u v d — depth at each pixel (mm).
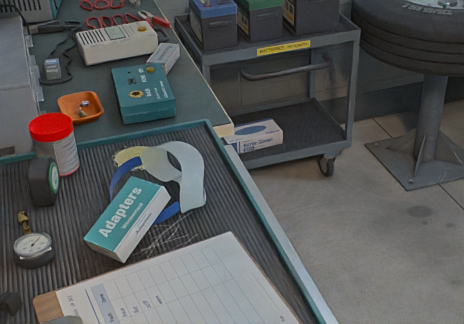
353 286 2247
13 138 1339
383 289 2230
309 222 2538
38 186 1087
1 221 1088
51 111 1535
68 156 1173
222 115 1492
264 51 2291
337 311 2155
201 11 2228
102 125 1474
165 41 1775
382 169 2814
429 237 2441
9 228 1072
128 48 1735
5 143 1339
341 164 2856
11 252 1023
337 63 2940
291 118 2831
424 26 2199
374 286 2243
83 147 1266
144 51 1757
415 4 2281
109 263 995
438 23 2184
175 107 1530
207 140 1274
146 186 1033
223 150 1225
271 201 2656
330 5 2368
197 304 911
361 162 2863
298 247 2421
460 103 3259
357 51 2415
